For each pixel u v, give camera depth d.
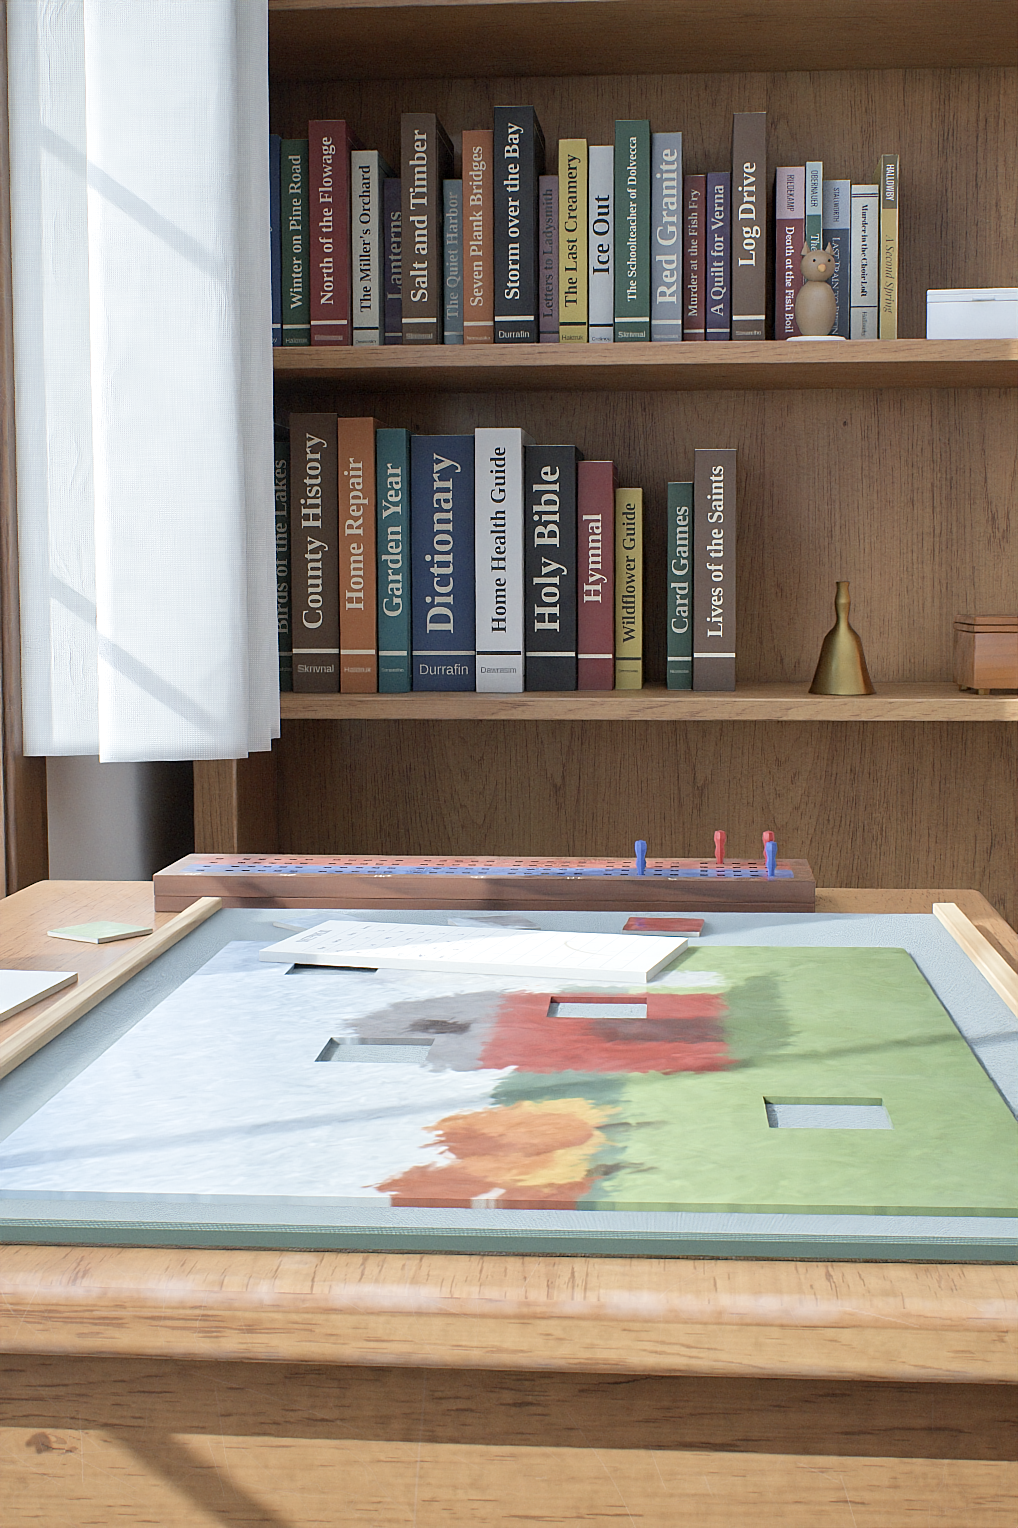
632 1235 0.593
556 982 0.937
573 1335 0.565
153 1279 0.579
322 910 1.155
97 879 1.816
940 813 2.146
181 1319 0.574
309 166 1.971
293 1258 0.595
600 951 0.985
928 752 2.142
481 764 2.184
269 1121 0.702
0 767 1.562
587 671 1.995
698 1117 0.706
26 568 1.566
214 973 0.960
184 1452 0.611
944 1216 0.606
